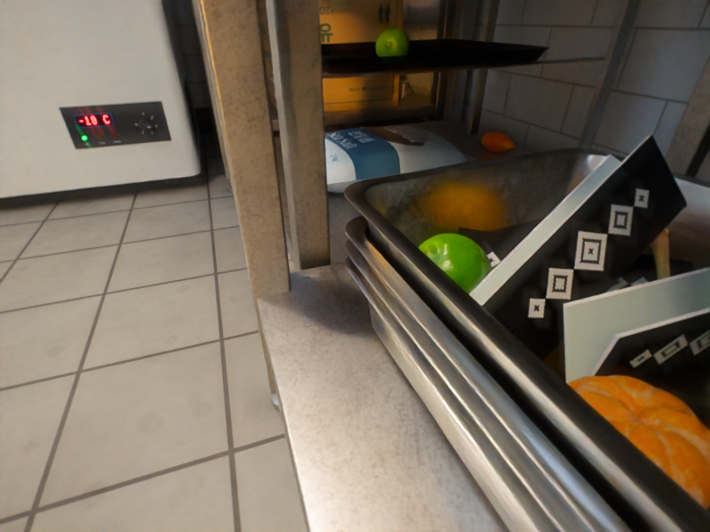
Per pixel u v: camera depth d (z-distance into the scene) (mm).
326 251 464
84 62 923
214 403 521
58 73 918
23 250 874
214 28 273
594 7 750
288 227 608
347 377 311
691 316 187
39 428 495
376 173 701
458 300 184
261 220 358
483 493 235
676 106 649
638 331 179
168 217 1006
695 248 305
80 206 1072
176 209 1047
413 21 1371
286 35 338
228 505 413
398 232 242
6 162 975
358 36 1070
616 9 712
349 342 344
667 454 145
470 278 237
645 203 235
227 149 317
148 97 997
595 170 258
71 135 985
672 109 656
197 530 394
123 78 961
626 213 231
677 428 152
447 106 1157
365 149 708
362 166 691
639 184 232
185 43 1558
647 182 234
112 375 565
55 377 564
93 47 914
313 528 220
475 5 1016
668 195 240
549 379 144
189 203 1079
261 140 322
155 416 506
